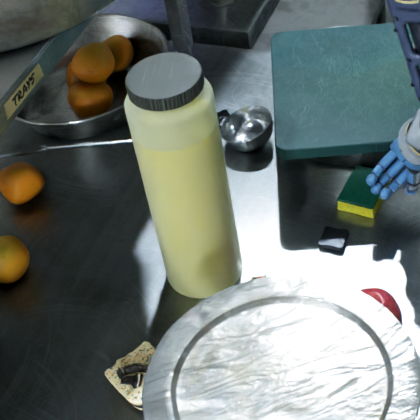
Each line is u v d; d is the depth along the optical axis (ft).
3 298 4.512
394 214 4.544
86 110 5.250
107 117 5.101
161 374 3.426
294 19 9.579
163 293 4.396
